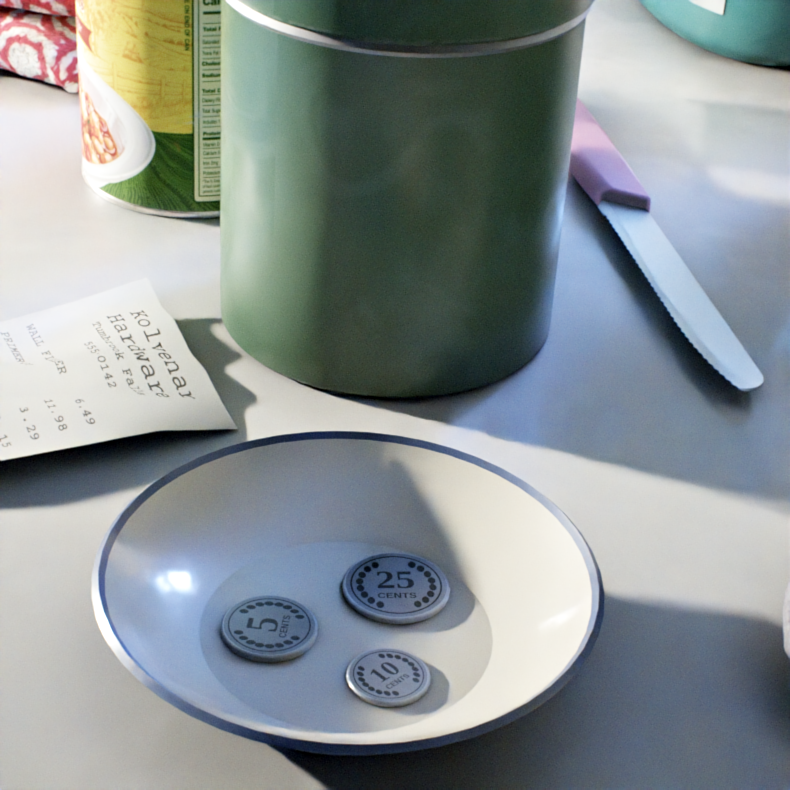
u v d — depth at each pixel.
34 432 0.444
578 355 0.501
